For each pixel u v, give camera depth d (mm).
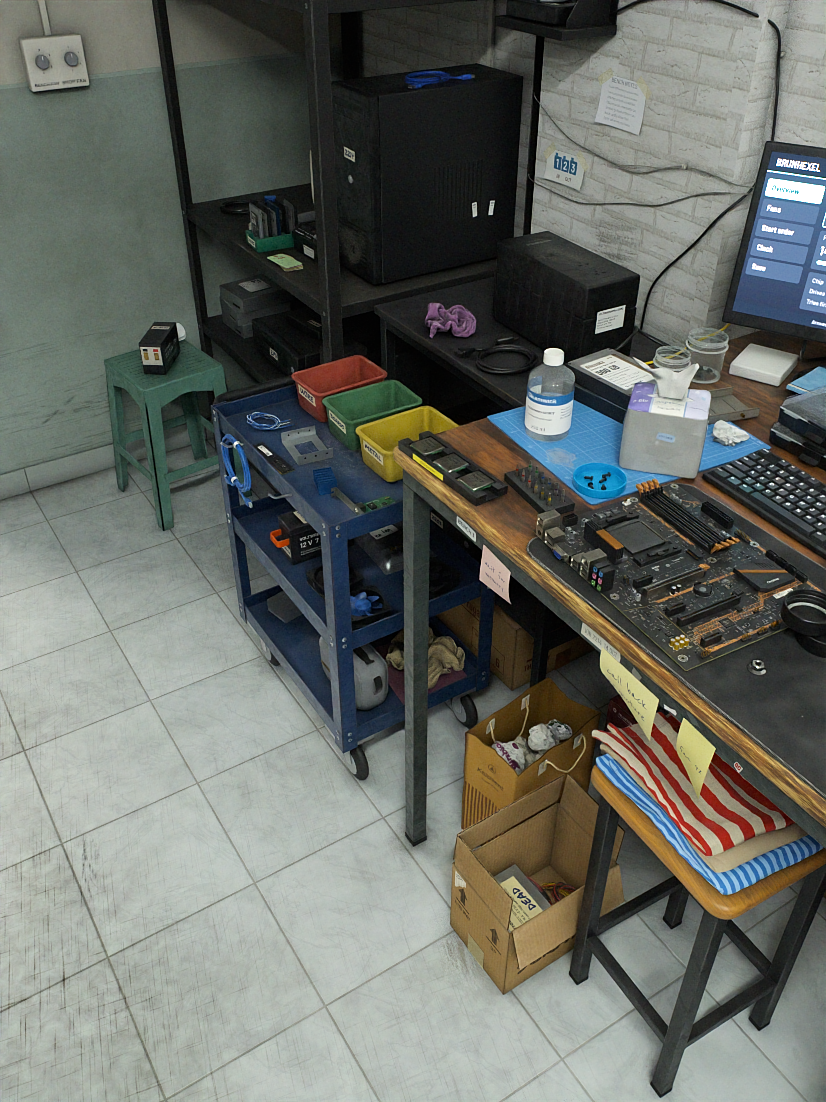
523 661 2341
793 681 1069
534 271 1968
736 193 1808
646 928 1867
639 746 1449
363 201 2209
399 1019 1724
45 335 2876
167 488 2867
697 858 1309
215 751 2224
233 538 2243
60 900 1915
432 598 2012
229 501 2176
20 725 2289
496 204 2366
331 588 1793
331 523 1775
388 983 1778
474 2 2349
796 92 1702
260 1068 1656
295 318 2720
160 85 2694
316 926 1870
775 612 1158
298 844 2021
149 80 2672
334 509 1811
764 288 1558
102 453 3163
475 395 2617
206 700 2354
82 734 2266
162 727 2284
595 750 2227
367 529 1764
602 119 2025
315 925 1872
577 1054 1675
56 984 1776
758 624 1141
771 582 1191
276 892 1930
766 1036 1700
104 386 3057
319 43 1886
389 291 2289
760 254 1544
